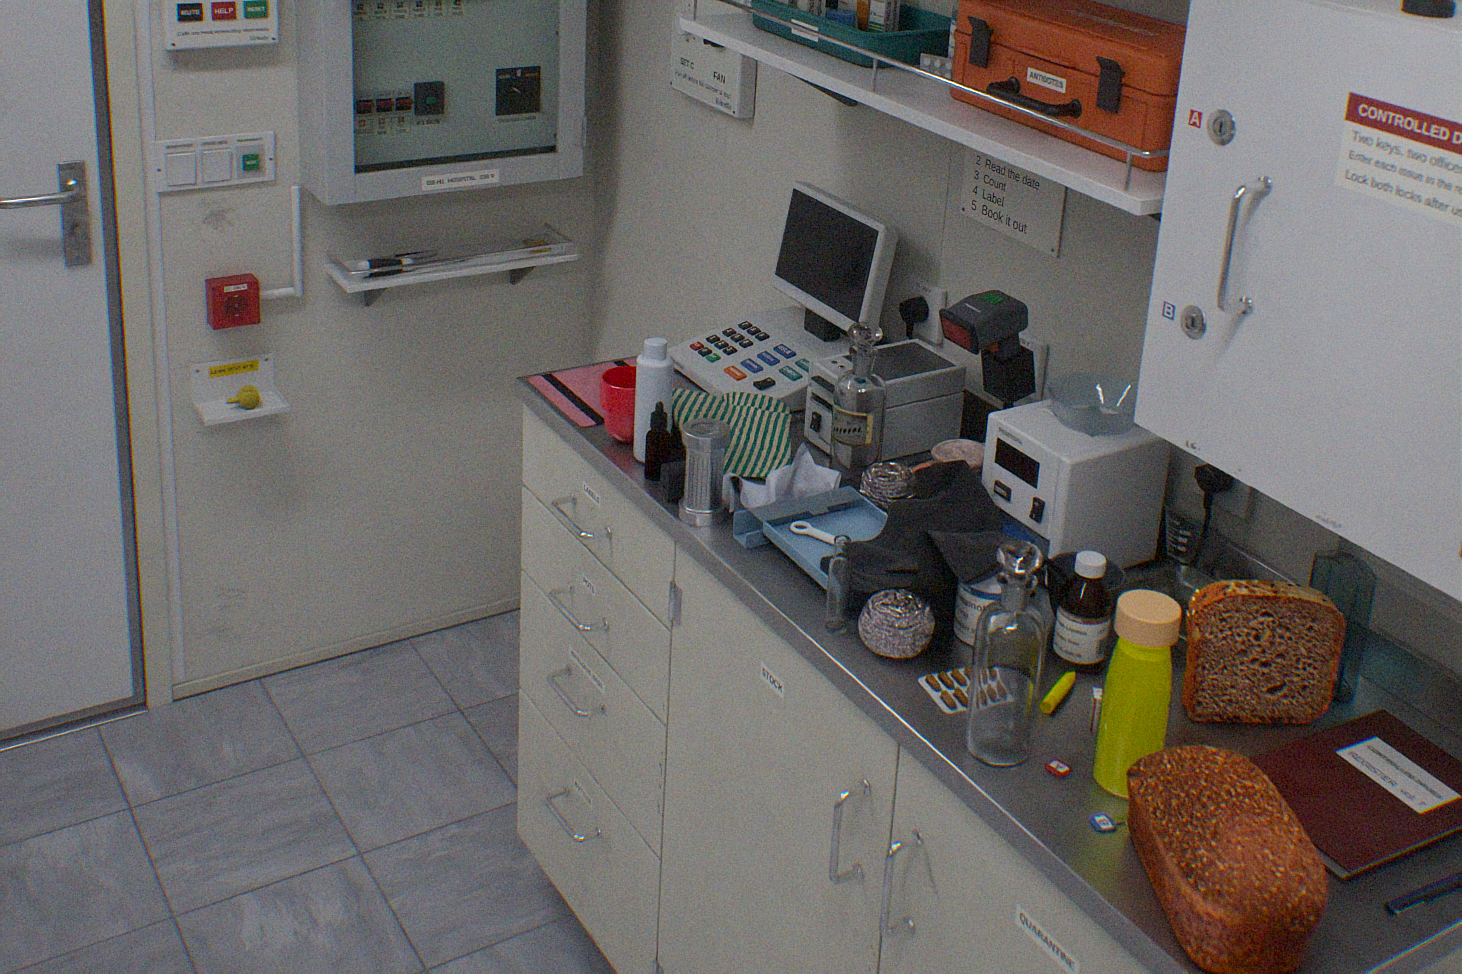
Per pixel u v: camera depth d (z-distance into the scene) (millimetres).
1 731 3018
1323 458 1536
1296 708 1747
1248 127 1565
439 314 3270
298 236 3039
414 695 3250
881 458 2269
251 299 3000
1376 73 1438
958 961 1697
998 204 2309
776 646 1934
